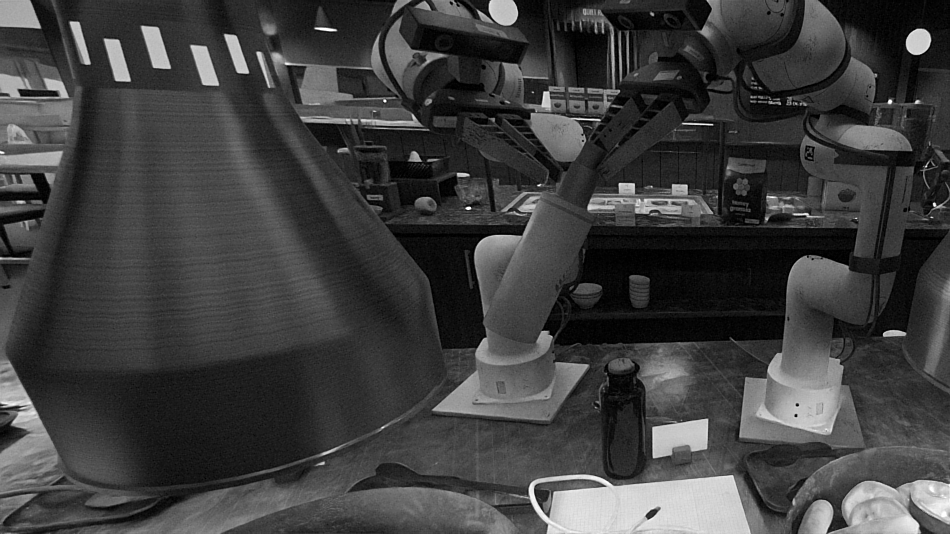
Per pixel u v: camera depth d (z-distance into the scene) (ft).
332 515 1.596
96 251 0.720
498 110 1.874
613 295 8.478
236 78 0.799
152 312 0.727
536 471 2.470
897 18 22.813
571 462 2.543
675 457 2.543
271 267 0.799
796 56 1.910
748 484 2.454
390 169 7.862
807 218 8.536
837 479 1.886
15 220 12.589
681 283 8.593
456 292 7.443
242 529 1.470
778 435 2.782
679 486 2.417
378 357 0.917
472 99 1.823
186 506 2.167
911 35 16.150
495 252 2.718
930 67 24.536
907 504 1.792
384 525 1.656
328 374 0.849
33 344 0.720
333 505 1.590
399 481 2.306
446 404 2.912
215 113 0.778
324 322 0.838
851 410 3.049
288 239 0.821
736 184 7.739
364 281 0.906
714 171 14.466
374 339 0.904
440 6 1.850
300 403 0.830
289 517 1.536
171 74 0.744
